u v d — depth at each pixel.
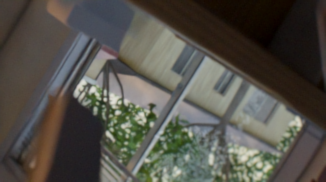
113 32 0.739
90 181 0.192
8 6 3.826
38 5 3.805
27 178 0.178
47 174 0.176
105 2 0.722
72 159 0.188
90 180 0.193
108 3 0.725
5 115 3.610
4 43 3.903
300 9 0.878
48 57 3.539
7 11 3.835
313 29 0.851
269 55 0.733
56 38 3.555
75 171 0.187
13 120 3.540
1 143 3.536
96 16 0.718
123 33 0.750
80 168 0.190
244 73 0.724
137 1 0.610
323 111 0.829
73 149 0.190
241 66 0.715
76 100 0.200
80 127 0.197
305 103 0.802
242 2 0.839
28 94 3.536
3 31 3.870
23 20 3.855
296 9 0.883
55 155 0.182
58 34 3.556
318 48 0.835
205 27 0.666
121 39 0.749
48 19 3.678
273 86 0.757
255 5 0.854
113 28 0.738
